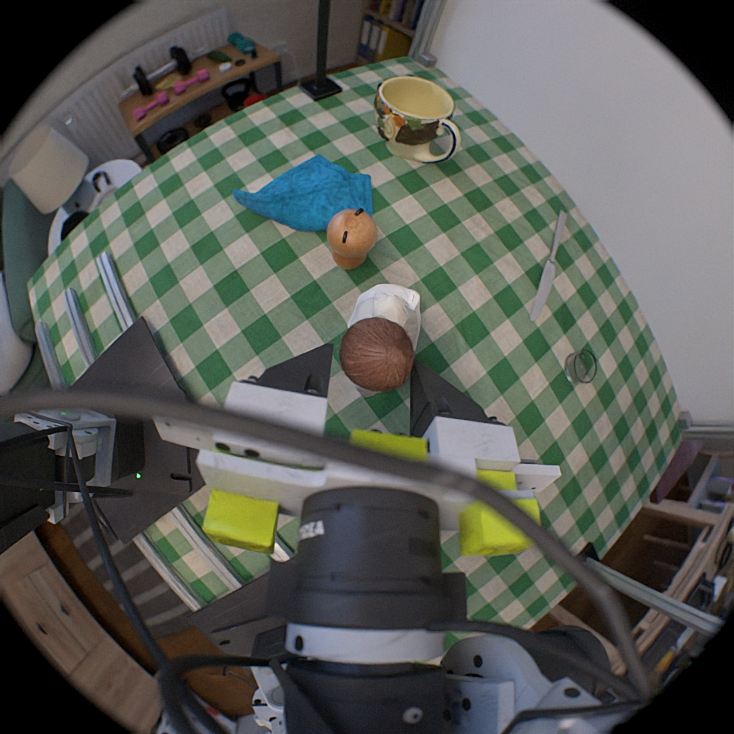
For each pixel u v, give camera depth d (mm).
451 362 437
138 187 402
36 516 128
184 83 731
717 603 618
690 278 354
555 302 469
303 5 844
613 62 221
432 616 85
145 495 344
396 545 99
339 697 62
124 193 398
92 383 346
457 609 102
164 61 707
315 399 143
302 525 116
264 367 406
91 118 689
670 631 512
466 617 100
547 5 211
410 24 958
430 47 459
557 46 272
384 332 181
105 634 803
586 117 345
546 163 493
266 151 434
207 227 412
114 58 540
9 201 518
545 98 380
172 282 399
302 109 450
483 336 447
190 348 396
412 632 79
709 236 277
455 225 458
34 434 127
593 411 462
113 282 367
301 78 1367
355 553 96
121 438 291
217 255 411
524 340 455
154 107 745
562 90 340
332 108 457
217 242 412
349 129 455
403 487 114
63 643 533
